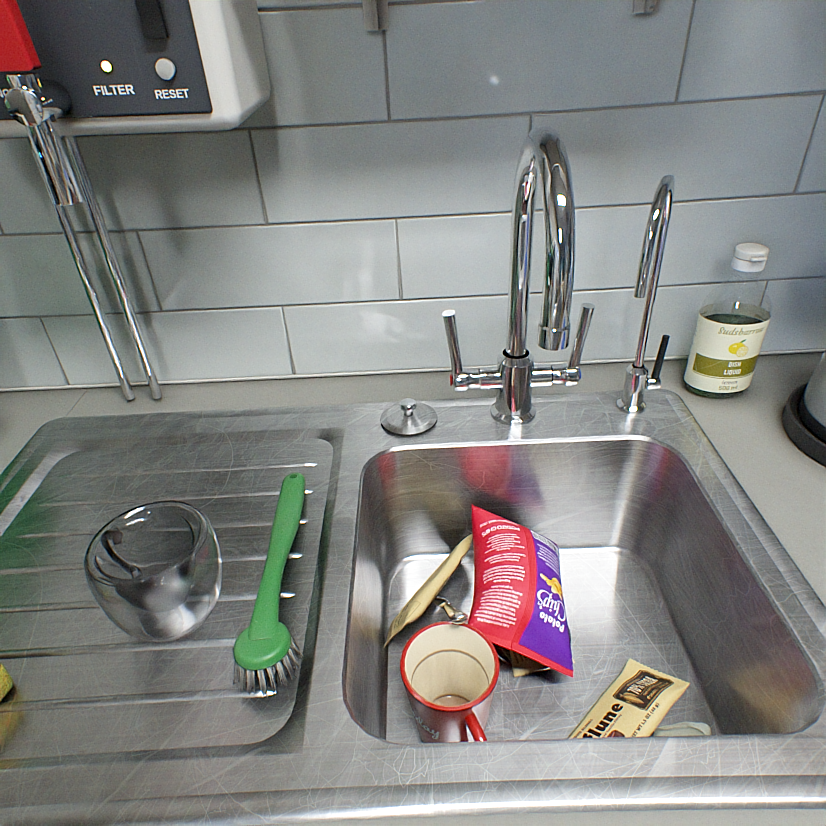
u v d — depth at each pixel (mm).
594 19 630
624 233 749
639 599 717
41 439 751
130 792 416
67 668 501
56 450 734
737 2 626
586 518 761
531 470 725
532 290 788
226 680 484
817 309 809
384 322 809
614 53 647
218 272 769
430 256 761
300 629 519
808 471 645
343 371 849
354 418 758
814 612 503
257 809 401
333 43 637
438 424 739
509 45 641
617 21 632
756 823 387
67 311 795
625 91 666
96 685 488
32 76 462
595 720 589
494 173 709
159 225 736
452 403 772
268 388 829
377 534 723
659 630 683
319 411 773
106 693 481
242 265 764
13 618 545
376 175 708
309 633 512
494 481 732
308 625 520
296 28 630
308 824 396
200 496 660
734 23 635
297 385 832
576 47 643
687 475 659
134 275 770
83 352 828
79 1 470
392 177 709
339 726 443
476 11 625
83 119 516
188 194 717
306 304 796
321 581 552
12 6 440
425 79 656
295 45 638
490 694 528
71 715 469
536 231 746
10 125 519
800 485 628
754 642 538
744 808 394
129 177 706
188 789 415
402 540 768
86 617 541
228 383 845
